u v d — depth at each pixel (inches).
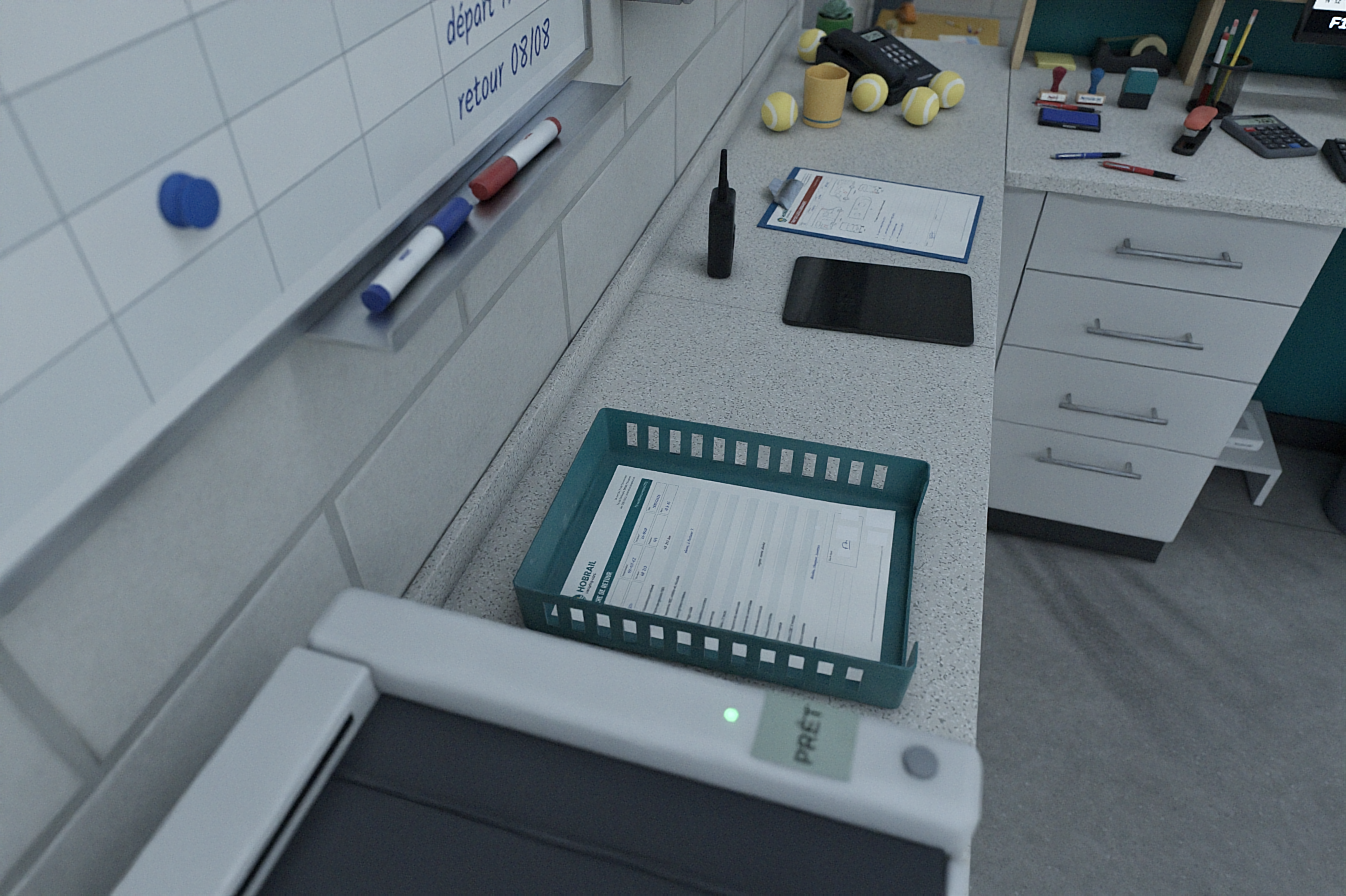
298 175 21.07
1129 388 70.07
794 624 32.32
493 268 33.23
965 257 51.87
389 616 20.59
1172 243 62.11
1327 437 92.61
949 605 33.17
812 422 41.02
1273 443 87.61
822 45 71.43
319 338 22.23
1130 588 80.07
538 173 28.94
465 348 32.37
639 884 17.19
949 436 40.28
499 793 18.56
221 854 16.61
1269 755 67.99
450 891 17.10
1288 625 77.02
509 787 18.66
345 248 23.35
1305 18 62.96
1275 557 82.77
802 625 32.29
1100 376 70.14
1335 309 84.53
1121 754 68.06
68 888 19.24
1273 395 91.73
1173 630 76.64
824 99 64.53
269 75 19.55
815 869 17.40
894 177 59.99
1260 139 62.97
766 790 18.29
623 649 31.53
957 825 17.19
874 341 45.81
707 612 32.74
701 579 33.89
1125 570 81.63
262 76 19.35
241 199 19.45
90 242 16.08
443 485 32.73
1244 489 89.46
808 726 18.46
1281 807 64.94
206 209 17.79
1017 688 72.39
